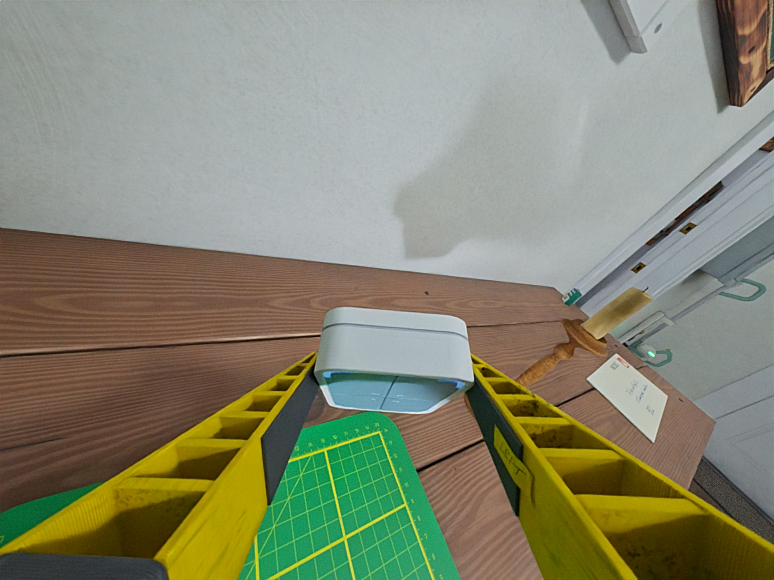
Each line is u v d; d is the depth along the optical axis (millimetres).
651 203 685
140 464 56
